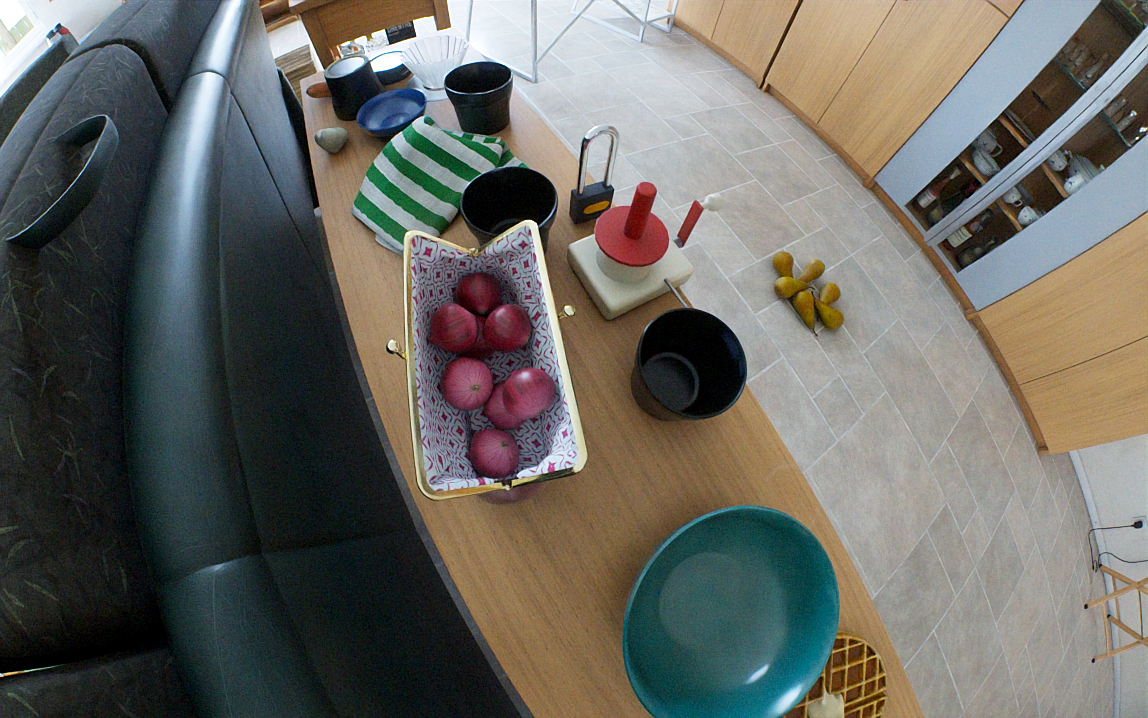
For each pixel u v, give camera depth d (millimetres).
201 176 207
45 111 93
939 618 768
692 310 291
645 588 258
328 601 181
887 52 969
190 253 178
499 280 341
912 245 1322
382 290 360
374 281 364
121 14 170
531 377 258
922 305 1198
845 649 245
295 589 156
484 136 447
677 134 1402
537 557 283
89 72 123
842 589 280
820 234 1265
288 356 306
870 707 223
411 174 390
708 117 1475
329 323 581
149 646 95
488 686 417
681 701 210
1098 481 843
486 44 1620
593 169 1278
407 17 719
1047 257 772
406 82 503
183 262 171
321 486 262
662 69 1615
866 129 1250
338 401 447
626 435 325
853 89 1196
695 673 235
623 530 296
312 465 263
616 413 332
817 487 920
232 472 150
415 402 204
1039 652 664
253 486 166
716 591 272
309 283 513
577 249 356
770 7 1274
